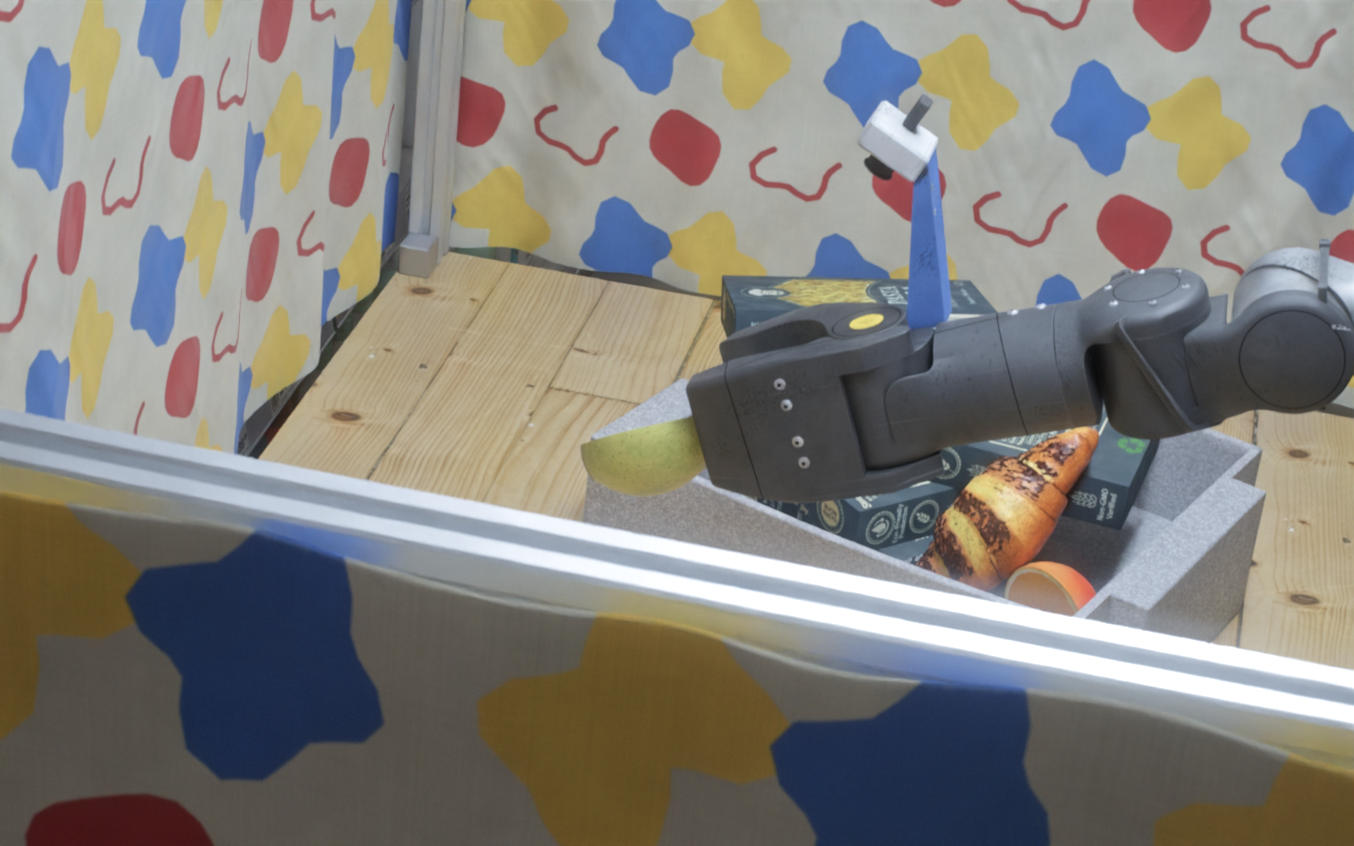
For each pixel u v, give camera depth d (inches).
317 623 31.67
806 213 94.79
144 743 32.95
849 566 74.99
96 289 69.94
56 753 33.17
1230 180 91.22
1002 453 77.92
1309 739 30.29
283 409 117.43
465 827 32.16
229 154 77.38
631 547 31.93
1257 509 79.31
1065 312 57.89
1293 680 30.87
